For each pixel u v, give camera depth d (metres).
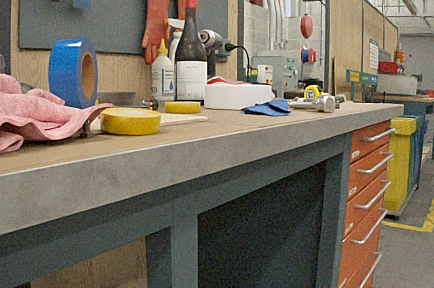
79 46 0.599
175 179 0.370
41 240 0.310
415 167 3.271
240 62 1.845
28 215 0.248
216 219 1.320
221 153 0.429
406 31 6.799
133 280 1.418
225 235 1.307
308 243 1.128
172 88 1.254
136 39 1.279
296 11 8.194
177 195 0.451
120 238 0.386
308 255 1.133
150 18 1.270
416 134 3.245
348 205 1.076
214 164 0.421
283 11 7.151
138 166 0.329
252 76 6.040
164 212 0.437
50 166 0.259
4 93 0.382
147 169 0.338
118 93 0.979
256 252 1.242
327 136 0.712
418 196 3.317
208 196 0.504
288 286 1.188
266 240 1.213
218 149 0.424
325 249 1.044
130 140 0.367
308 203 1.111
